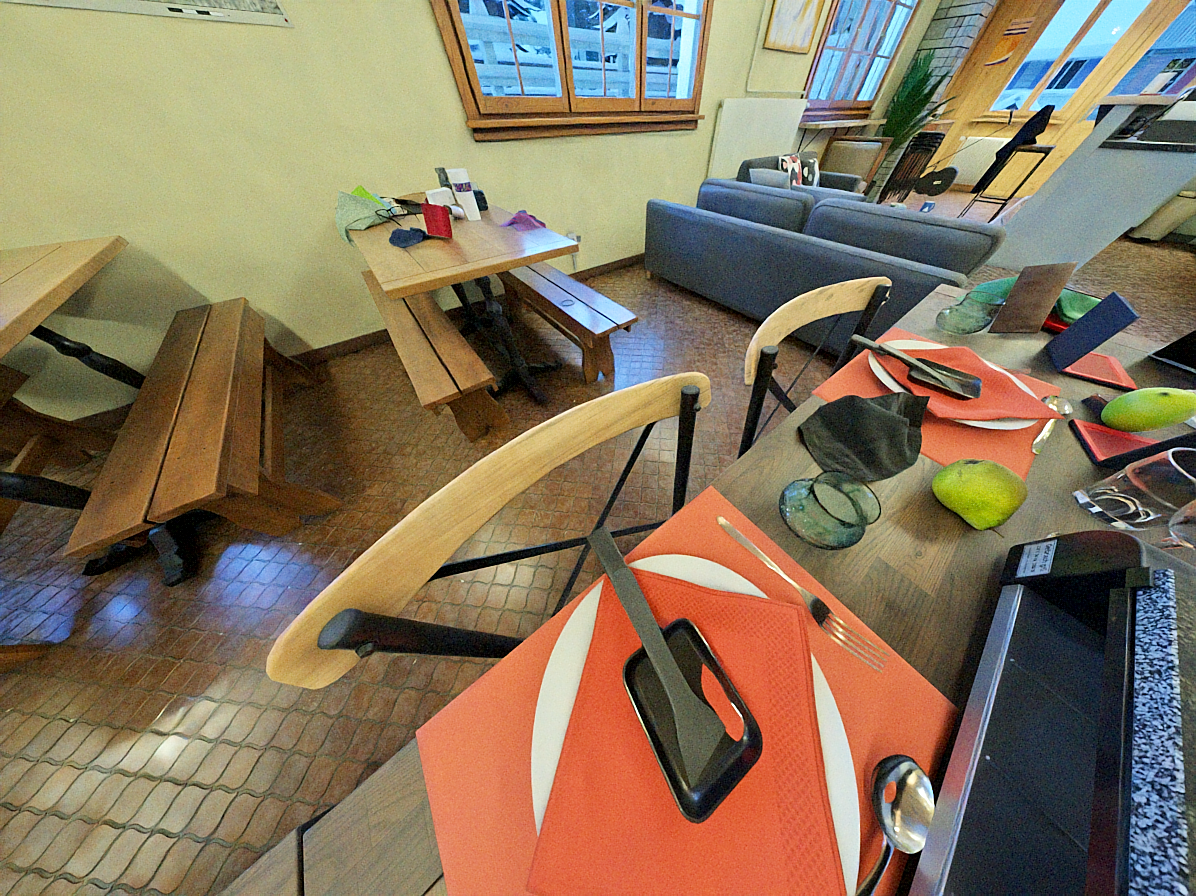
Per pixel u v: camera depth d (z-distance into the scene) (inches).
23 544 42.19
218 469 29.89
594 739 8.03
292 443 54.68
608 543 10.67
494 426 55.85
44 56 35.93
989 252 47.41
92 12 36.07
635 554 11.93
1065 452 15.39
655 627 9.16
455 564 10.97
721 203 75.75
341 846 7.25
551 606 36.84
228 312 52.33
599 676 8.95
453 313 84.48
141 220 46.37
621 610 9.87
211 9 40.06
